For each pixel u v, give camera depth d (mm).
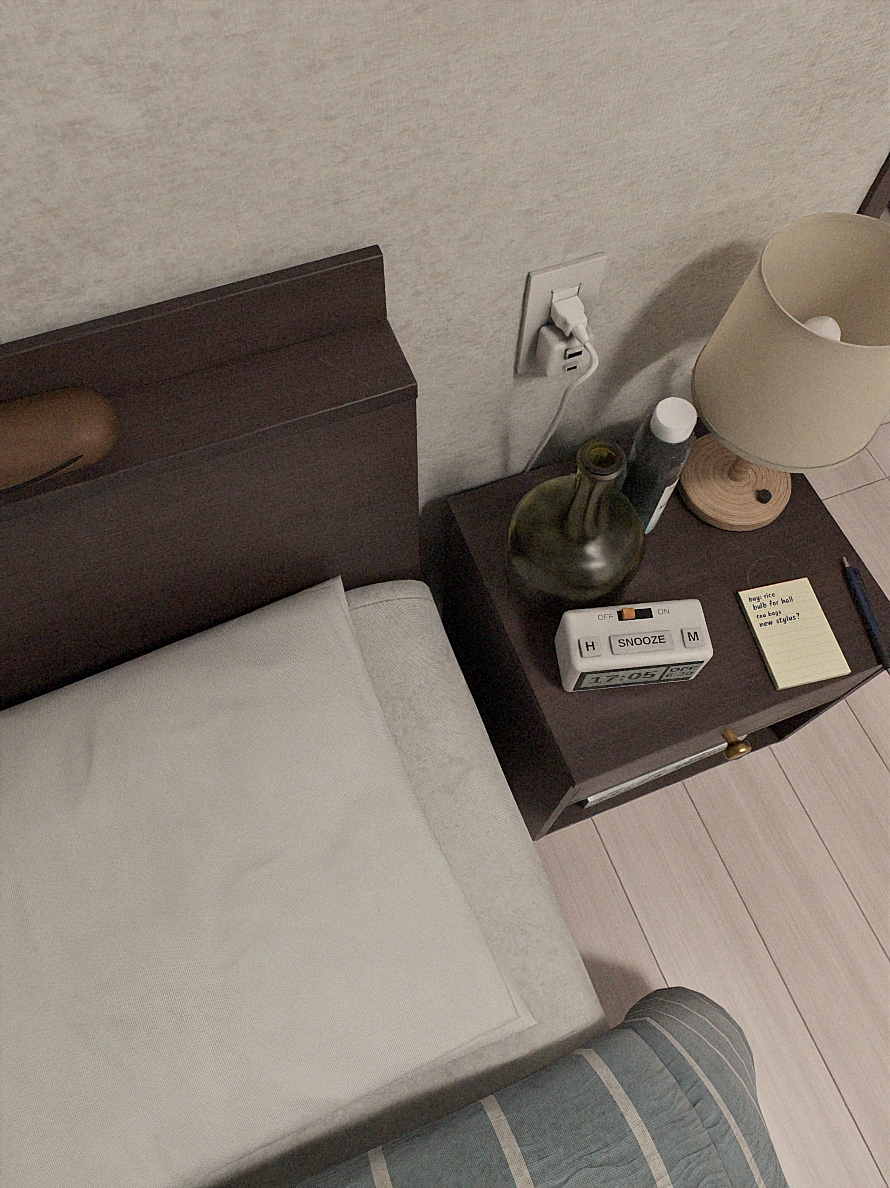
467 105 533
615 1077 633
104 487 583
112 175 487
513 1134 597
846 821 1205
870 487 1452
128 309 572
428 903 654
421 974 628
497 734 1065
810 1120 1046
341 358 620
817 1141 1036
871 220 667
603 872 1171
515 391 825
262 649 735
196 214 529
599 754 776
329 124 510
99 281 545
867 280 716
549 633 828
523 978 700
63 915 607
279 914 615
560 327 721
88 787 652
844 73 625
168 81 454
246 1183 641
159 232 530
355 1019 606
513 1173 576
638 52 545
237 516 680
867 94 653
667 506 893
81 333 548
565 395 734
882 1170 1024
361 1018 608
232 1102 579
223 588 772
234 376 612
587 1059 647
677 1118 620
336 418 611
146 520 640
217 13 434
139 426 592
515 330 744
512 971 701
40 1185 556
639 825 1200
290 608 775
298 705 706
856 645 826
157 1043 576
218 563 731
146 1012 582
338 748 693
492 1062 671
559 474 909
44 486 570
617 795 1093
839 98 646
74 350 556
